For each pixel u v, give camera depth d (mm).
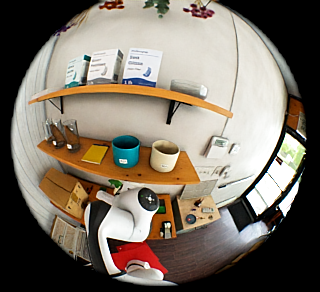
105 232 91
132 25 206
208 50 296
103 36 213
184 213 629
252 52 215
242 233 521
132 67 204
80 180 634
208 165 659
